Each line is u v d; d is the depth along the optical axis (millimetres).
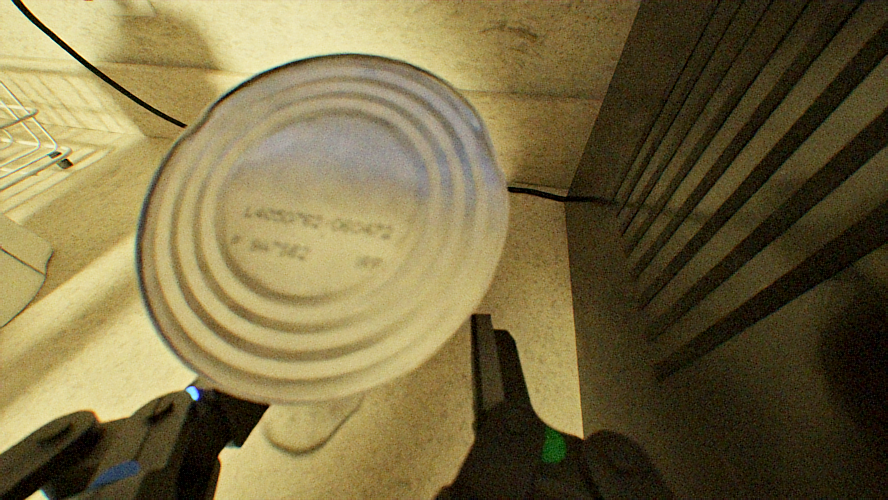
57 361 223
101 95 416
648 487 50
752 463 74
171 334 54
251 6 308
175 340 54
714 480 83
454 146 62
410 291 54
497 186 59
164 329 54
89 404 203
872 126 60
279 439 189
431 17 281
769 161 82
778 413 70
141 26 350
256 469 179
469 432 191
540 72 294
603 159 218
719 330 90
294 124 66
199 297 55
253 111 68
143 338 236
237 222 59
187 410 67
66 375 216
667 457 103
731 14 107
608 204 195
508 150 340
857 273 59
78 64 388
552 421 195
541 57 284
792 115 78
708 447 87
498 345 92
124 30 358
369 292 54
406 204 59
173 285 57
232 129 67
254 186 62
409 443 188
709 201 104
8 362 223
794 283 70
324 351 51
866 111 62
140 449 59
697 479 89
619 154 190
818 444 61
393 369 50
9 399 205
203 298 55
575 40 269
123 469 55
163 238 60
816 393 63
